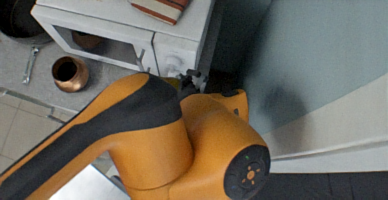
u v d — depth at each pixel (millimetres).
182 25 667
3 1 900
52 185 215
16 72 861
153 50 703
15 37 813
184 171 297
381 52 275
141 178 278
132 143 262
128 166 275
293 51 622
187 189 284
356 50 333
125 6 674
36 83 855
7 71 859
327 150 333
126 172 281
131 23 658
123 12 667
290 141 458
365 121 256
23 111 1686
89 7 665
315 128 372
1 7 891
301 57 555
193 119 370
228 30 1377
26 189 200
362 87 277
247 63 1349
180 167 293
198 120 358
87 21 653
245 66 1395
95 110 262
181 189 284
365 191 1676
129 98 262
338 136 302
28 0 958
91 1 672
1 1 890
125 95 266
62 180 221
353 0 369
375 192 1676
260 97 858
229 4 1170
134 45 692
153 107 263
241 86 1358
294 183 1670
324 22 468
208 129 324
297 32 624
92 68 890
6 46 891
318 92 427
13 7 941
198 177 285
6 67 864
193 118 372
